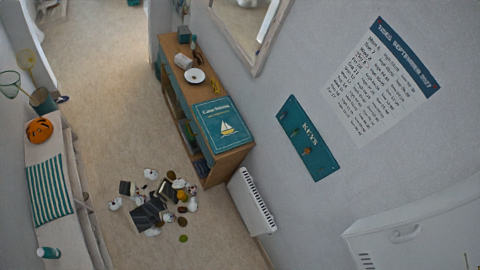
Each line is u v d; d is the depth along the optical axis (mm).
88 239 1232
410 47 406
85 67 2109
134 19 2647
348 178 723
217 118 1189
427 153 444
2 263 530
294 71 802
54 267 912
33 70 1443
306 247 1089
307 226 1030
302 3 646
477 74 269
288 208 1141
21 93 1266
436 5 300
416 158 477
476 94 286
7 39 1011
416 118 451
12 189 880
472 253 261
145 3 2783
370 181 639
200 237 1656
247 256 1668
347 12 523
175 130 2035
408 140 488
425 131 436
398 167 535
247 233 1758
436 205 375
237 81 1201
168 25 1901
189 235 1643
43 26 2193
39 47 1372
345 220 785
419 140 458
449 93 352
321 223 926
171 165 1872
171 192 1676
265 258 1635
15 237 741
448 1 267
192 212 1734
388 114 523
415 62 408
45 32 2208
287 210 1156
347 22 537
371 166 623
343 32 562
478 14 207
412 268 434
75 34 2300
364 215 693
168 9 1744
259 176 1325
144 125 1979
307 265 1129
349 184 726
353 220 747
